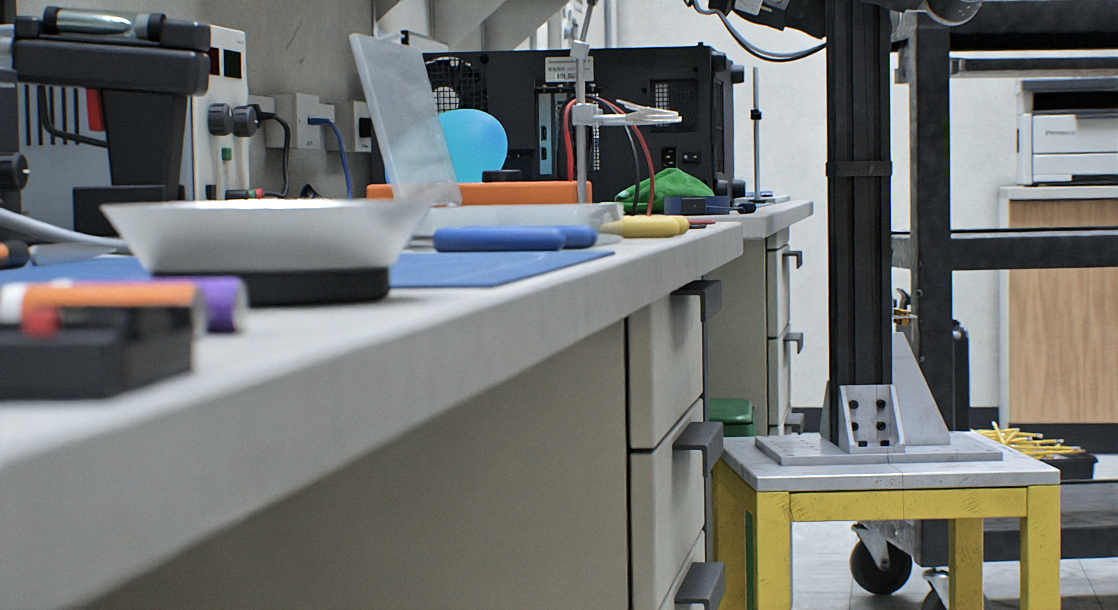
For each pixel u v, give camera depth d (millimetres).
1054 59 3622
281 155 3123
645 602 1552
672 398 1670
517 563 1563
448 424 1564
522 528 1561
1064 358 6267
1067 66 3624
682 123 2809
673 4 6939
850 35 2475
